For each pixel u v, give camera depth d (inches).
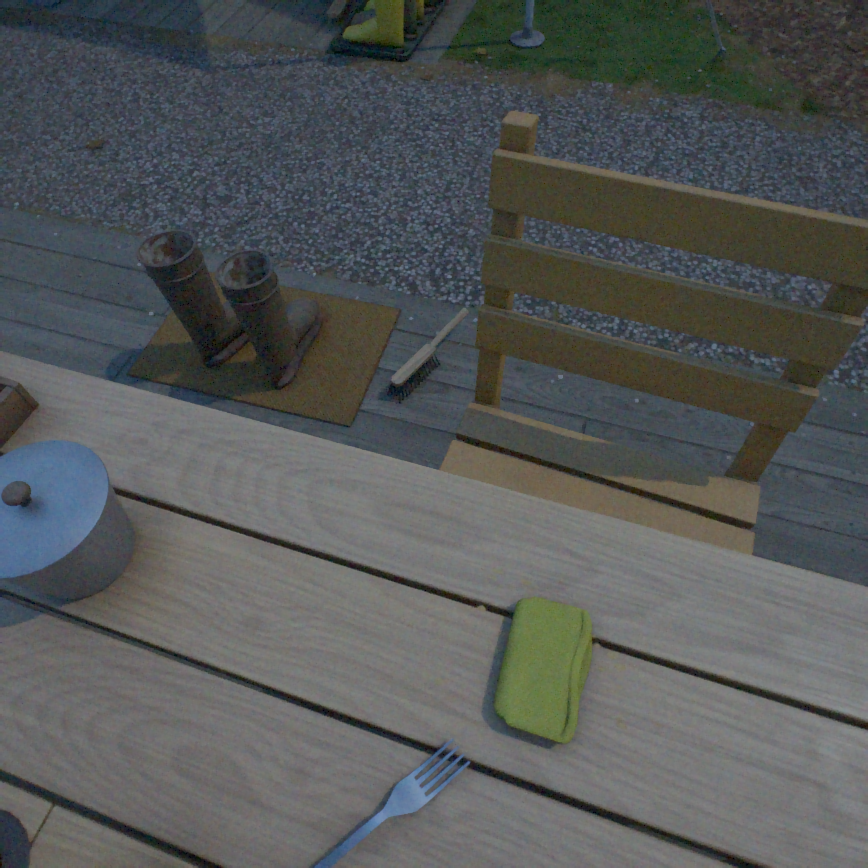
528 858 18.30
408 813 19.02
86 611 22.81
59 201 83.91
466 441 41.07
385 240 77.33
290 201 82.17
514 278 33.87
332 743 20.15
